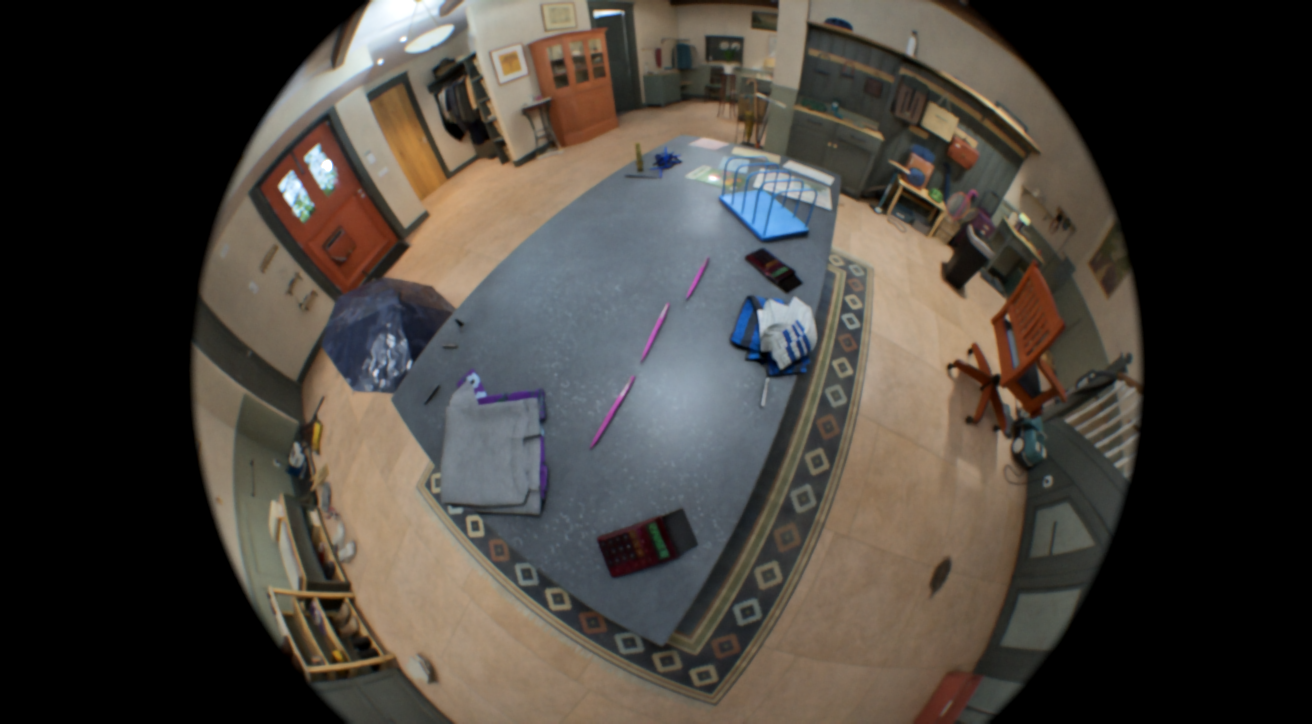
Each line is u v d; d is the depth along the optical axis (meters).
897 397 1.243
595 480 0.425
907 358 1.349
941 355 1.344
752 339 0.508
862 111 1.554
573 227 0.745
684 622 0.851
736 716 0.577
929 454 1.074
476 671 0.644
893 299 1.567
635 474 0.428
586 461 0.440
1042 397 0.568
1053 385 0.465
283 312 1.064
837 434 1.180
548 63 1.953
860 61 1.086
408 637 0.649
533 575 0.946
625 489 0.418
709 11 2.514
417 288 1.331
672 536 0.371
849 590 0.838
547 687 0.661
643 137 3.096
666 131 3.210
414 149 2.462
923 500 0.970
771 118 2.112
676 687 0.688
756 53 3.174
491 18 0.967
